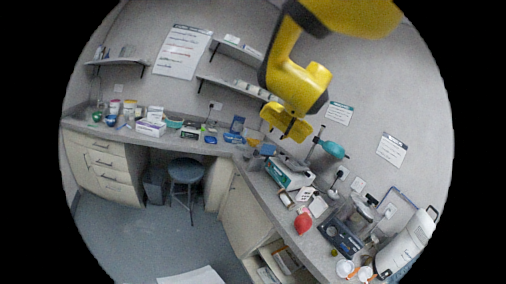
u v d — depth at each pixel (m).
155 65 0.620
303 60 1.004
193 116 1.063
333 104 0.737
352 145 0.600
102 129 0.250
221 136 0.997
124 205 0.525
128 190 0.492
